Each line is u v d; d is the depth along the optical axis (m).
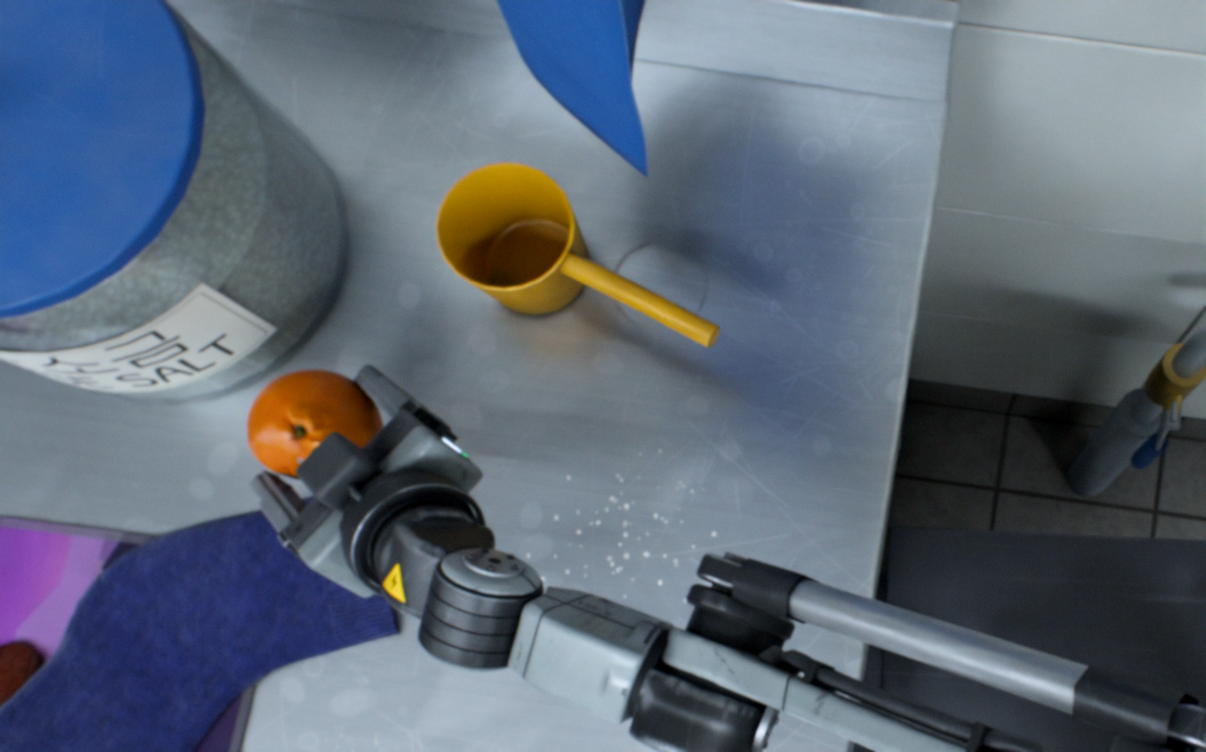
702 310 0.685
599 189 0.696
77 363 0.591
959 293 1.136
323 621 0.648
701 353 0.680
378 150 0.700
